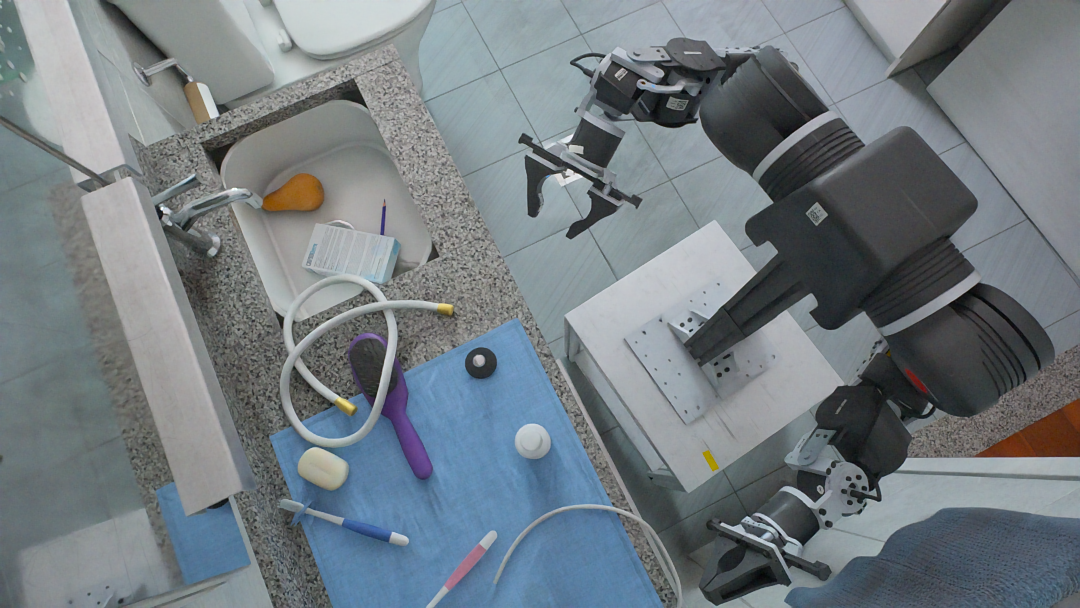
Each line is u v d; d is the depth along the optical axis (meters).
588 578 0.817
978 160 1.890
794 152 0.573
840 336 1.758
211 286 0.926
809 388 1.251
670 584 0.846
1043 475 0.963
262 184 1.122
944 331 0.533
